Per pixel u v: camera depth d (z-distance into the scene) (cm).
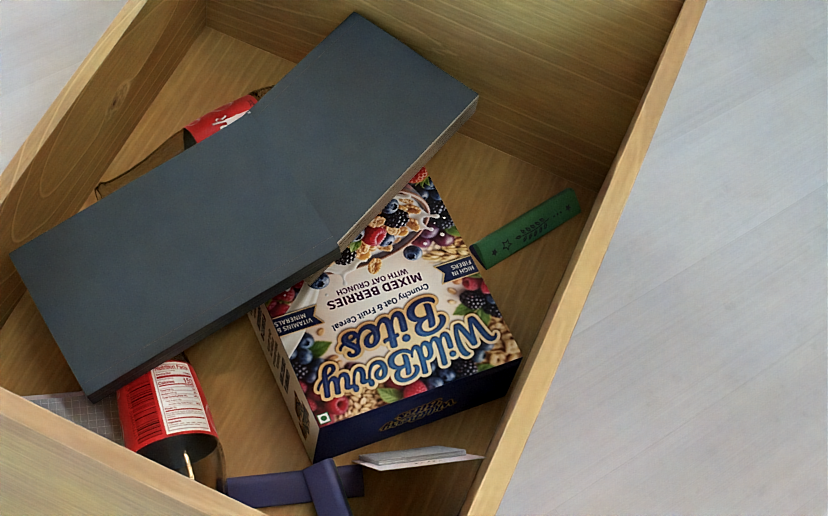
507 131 101.7
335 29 96.3
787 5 118.1
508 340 88.8
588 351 97.9
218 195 86.6
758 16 116.9
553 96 96.5
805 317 101.9
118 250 85.5
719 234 104.6
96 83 89.1
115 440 87.5
